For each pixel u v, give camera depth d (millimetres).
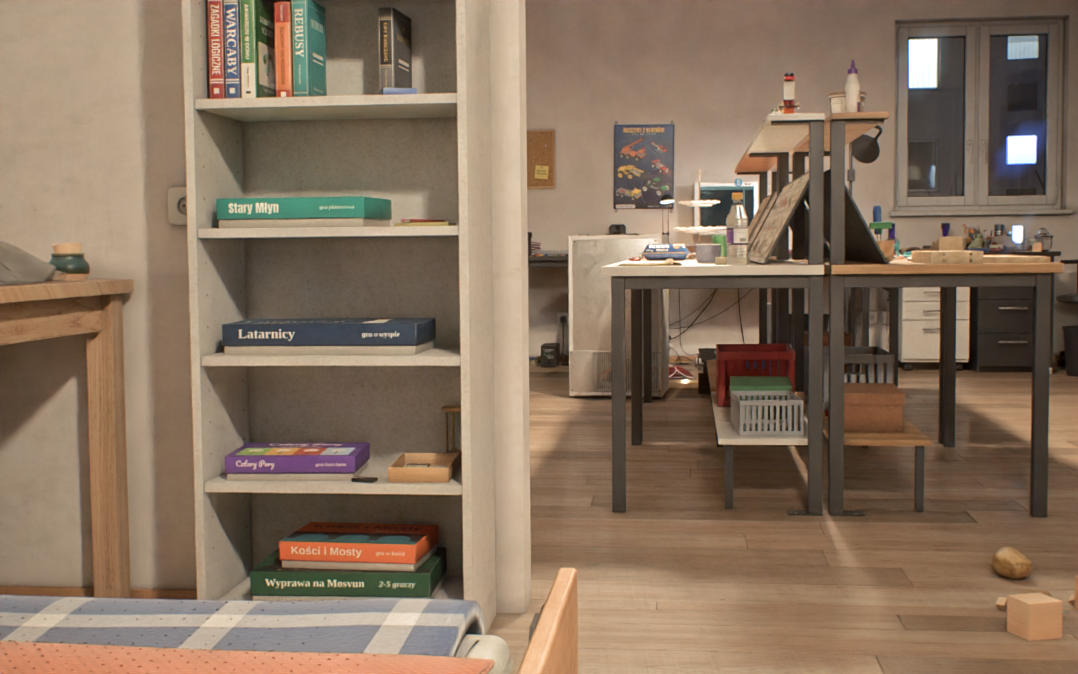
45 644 1099
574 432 5997
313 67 2773
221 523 2868
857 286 4076
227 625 1210
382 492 2723
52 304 2774
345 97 2680
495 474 3034
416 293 2990
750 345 5380
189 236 2729
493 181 2992
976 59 9325
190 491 3120
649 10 9435
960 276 4039
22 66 3100
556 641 1106
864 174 9340
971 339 8715
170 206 3065
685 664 2667
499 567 3047
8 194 3124
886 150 9312
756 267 4082
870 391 4357
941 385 5536
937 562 3495
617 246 7225
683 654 2733
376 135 2977
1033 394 4045
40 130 3105
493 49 2973
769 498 4397
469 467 2693
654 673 2613
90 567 3160
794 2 9319
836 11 9290
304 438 3041
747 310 9492
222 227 2773
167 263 3090
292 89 2748
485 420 2882
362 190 2989
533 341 9681
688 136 9461
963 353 8602
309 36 2745
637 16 9447
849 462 5102
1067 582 3277
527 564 3098
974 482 4656
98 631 1206
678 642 2816
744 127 9412
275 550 2981
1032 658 2685
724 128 9429
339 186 2994
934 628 2898
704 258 4634
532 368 9154
